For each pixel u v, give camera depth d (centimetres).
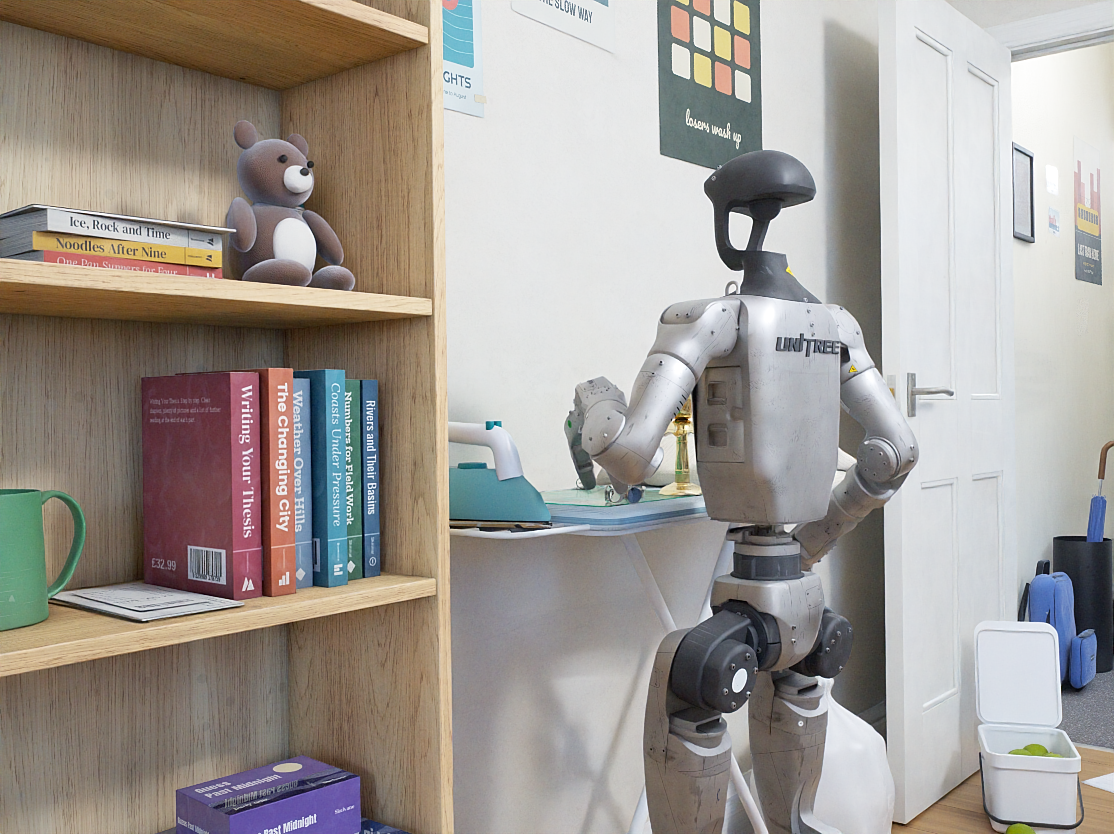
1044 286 422.1
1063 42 315.1
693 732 135.5
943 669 280.1
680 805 136.3
